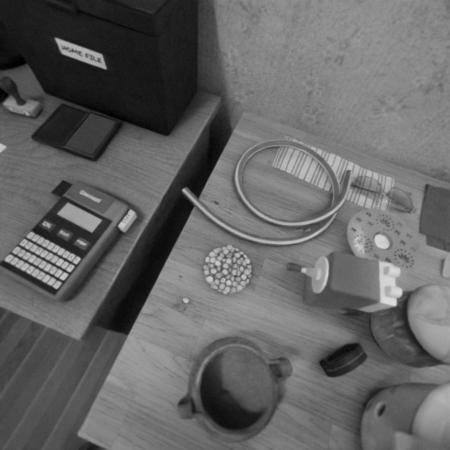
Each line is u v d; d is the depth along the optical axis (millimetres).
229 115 764
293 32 533
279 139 661
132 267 590
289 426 414
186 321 464
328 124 674
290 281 512
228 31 575
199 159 784
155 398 413
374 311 461
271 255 530
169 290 484
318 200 596
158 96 518
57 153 566
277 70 607
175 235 853
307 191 603
